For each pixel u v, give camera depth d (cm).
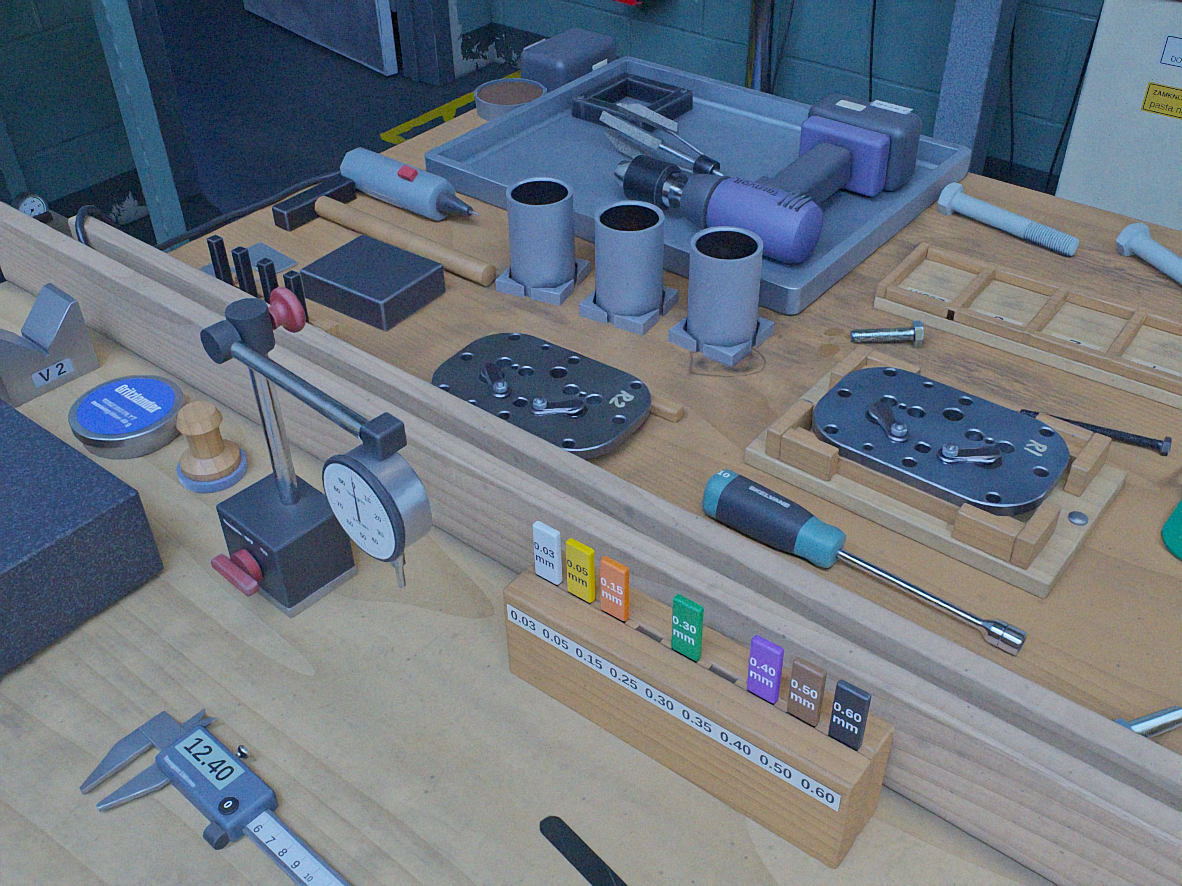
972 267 105.0
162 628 69.6
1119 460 86.5
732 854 57.4
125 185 296.6
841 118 117.9
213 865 57.4
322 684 66.1
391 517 54.1
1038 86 277.8
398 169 117.4
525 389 91.0
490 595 71.3
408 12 359.5
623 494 73.8
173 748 61.0
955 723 54.7
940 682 63.6
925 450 82.2
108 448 80.9
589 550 59.5
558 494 67.8
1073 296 100.7
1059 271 107.7
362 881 56.6
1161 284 105.6
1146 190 206.2
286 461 67.8
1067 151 211.5
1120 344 94.0
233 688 66.0
